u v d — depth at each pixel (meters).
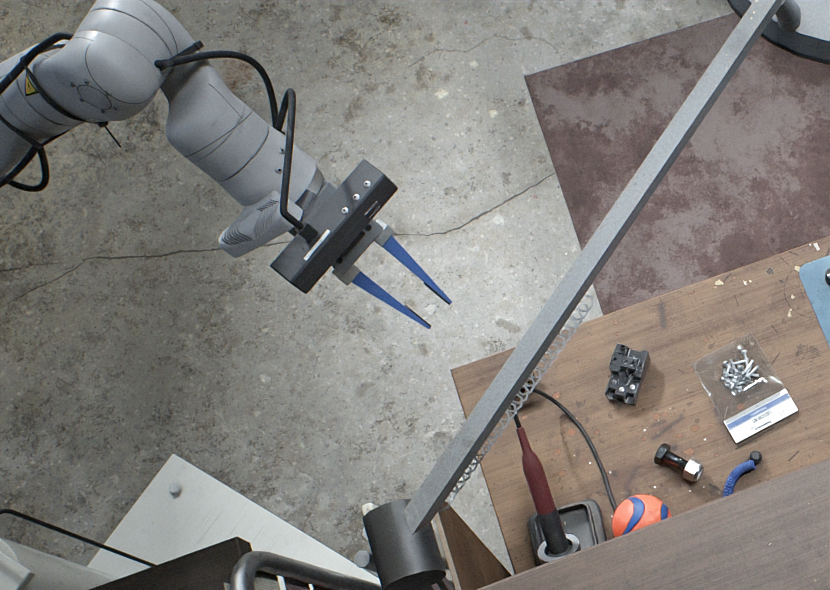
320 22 2.369
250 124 1.007
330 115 2.301
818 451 1.285
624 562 0.496
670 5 2.375
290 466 2.079
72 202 2.245
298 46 2.351
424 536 0.527
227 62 2.341
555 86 2.314
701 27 2.355
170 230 2.225
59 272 2.200
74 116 0.972
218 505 2.045
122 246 2.216
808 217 2.221
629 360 1.289
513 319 2.163
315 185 1.058
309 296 2.181
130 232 2.225
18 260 2.208
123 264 2.204
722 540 0.499
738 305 1.340
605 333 1.330
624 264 2.193
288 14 2.375
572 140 2.276
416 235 2.218
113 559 2.016
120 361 2.143
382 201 1.007
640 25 2.361
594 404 1.304
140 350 2.150
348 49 2.348
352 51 2.347
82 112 0.960
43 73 0.934
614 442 1.290
